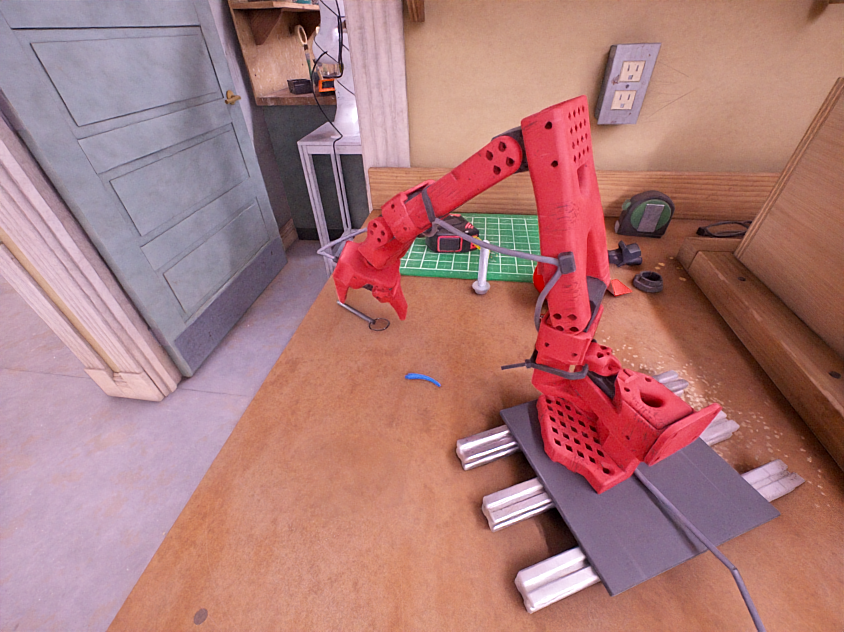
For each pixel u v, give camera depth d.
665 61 0.582
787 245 0.427
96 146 1.122
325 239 1.982
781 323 0.395
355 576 0.258
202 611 0.245
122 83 1.189
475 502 0.295
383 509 0.293
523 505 0.272
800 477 0.281
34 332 1.878
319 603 0.247
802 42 0.543
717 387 0.377
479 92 0.649
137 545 1.075
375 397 0.382
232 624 0.239
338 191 2.206
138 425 1.407
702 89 0.597
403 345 0.443
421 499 0.298
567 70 0.609
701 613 0.236
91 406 1.487
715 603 0.240
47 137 0.994
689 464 0.286
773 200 0.452
